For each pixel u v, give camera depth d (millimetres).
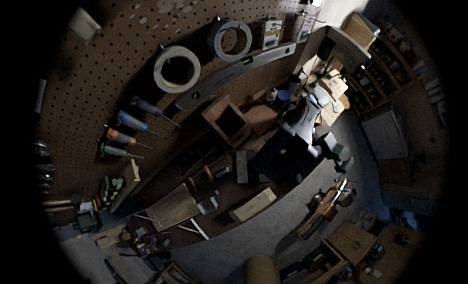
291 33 270
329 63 512
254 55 303
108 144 159
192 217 560
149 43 103
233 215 522
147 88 186
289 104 452
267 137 637
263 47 271
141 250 300
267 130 646
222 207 569
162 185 613
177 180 616
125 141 196
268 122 635
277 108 671
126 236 459
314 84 799
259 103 664
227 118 548
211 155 636
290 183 574
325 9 159
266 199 514
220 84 333
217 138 655
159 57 120
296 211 1292
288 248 1138
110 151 164
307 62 636
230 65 298
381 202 969
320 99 819
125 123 166
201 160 620
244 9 136
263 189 579
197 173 606
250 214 501
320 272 618
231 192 586
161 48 130
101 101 95
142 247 326
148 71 153
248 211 506
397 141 587
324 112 831
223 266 1104
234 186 592
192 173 621
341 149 438
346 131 1469
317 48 492
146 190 609
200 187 601
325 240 1074
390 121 663
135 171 306
